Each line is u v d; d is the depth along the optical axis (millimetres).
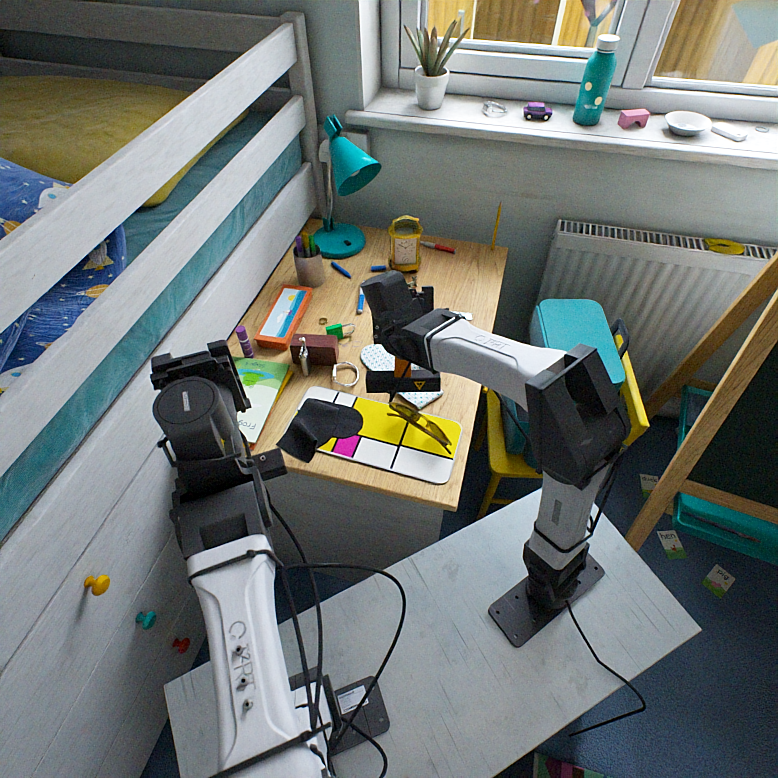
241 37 1200
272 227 1232
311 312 1240
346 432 1002
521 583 807
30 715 777
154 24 1231
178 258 902
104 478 829
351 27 1174
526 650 754
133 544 941
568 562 683
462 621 781
